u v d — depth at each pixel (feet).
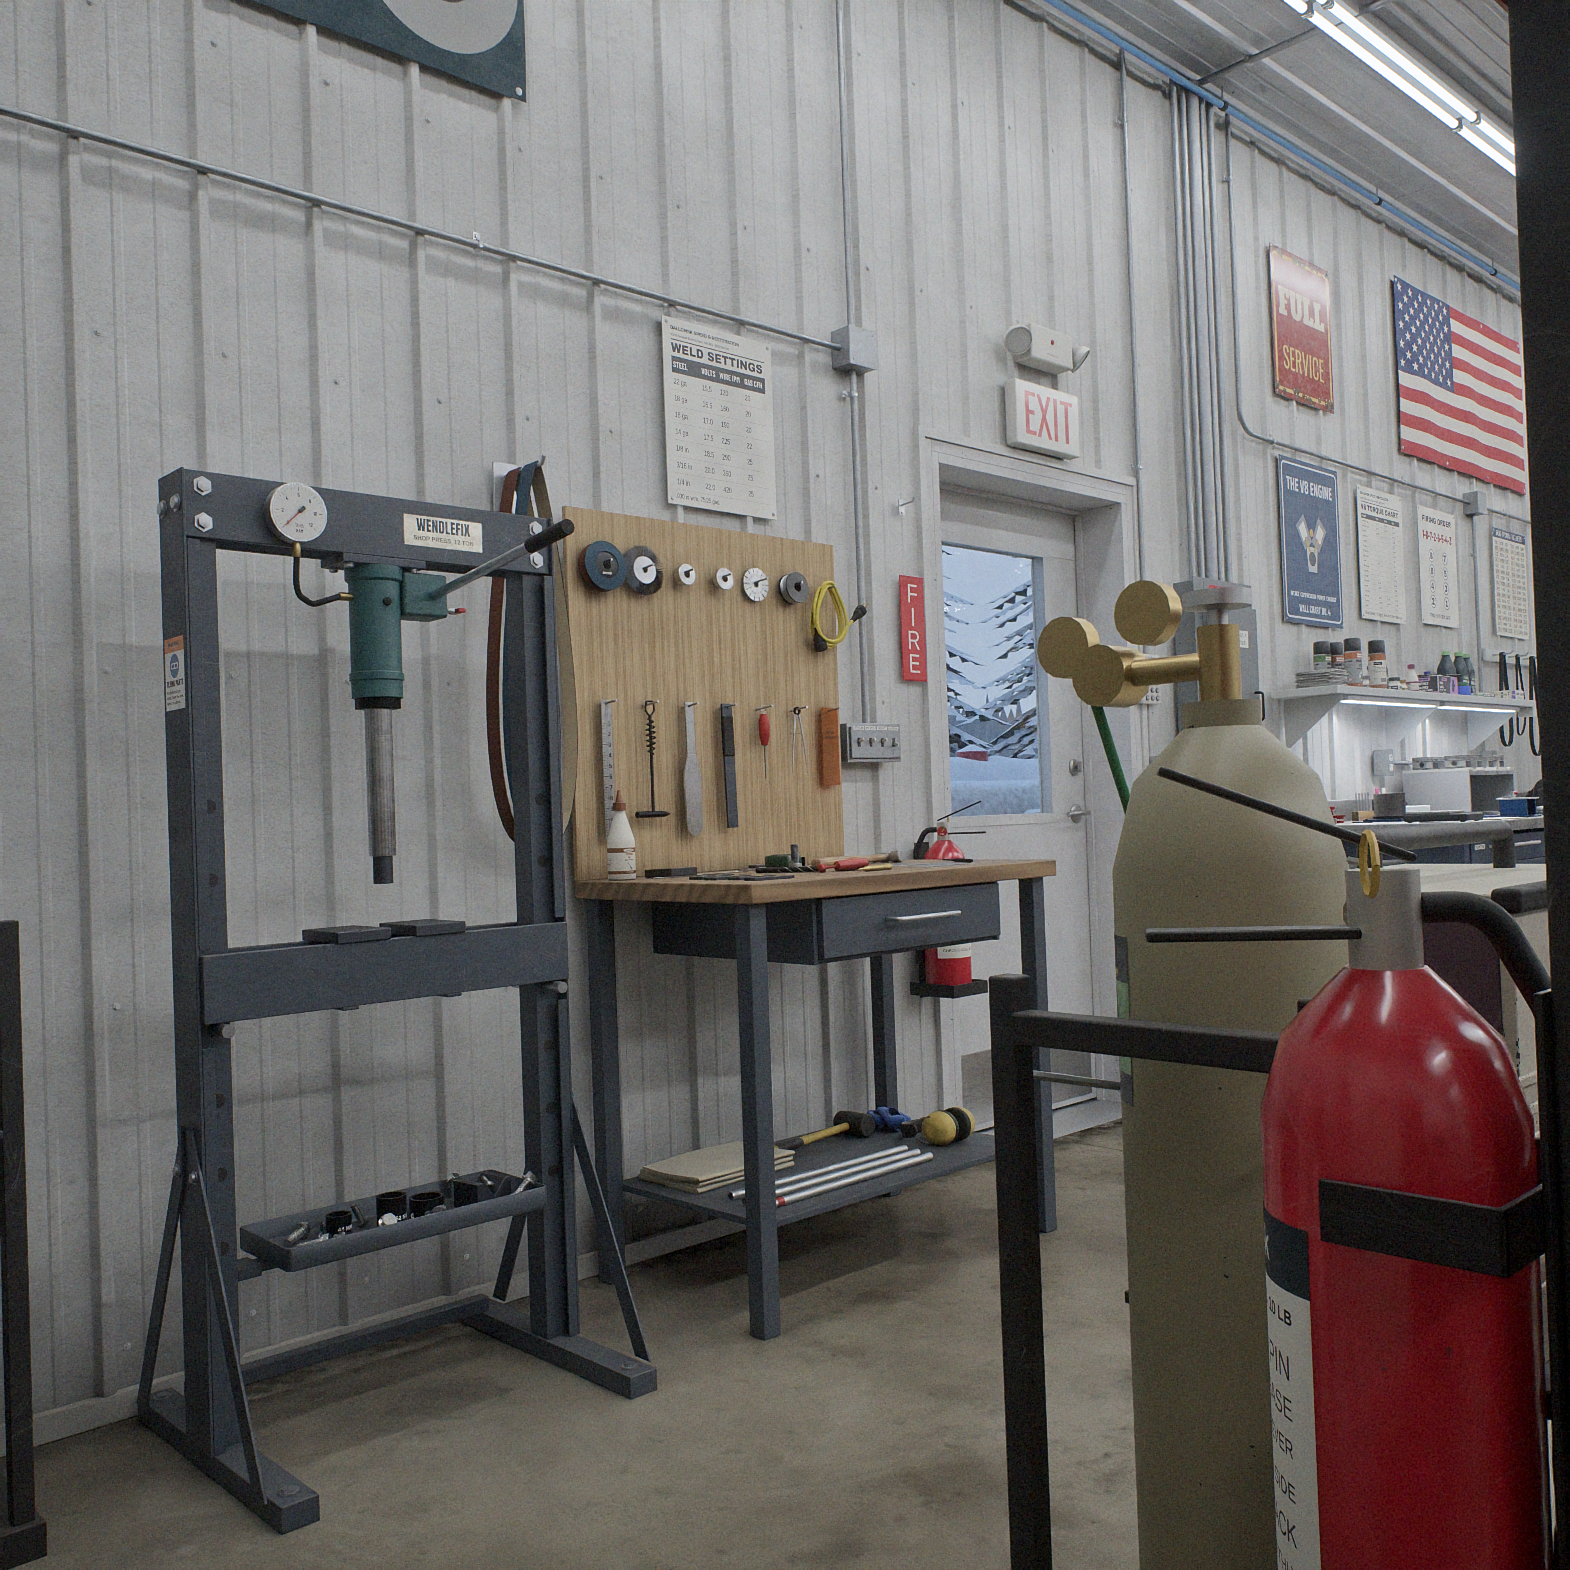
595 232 10.915
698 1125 11.310
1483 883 4.155
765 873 10.636
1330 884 3.425
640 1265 10.787
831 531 12.667
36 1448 7.926
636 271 11.256
